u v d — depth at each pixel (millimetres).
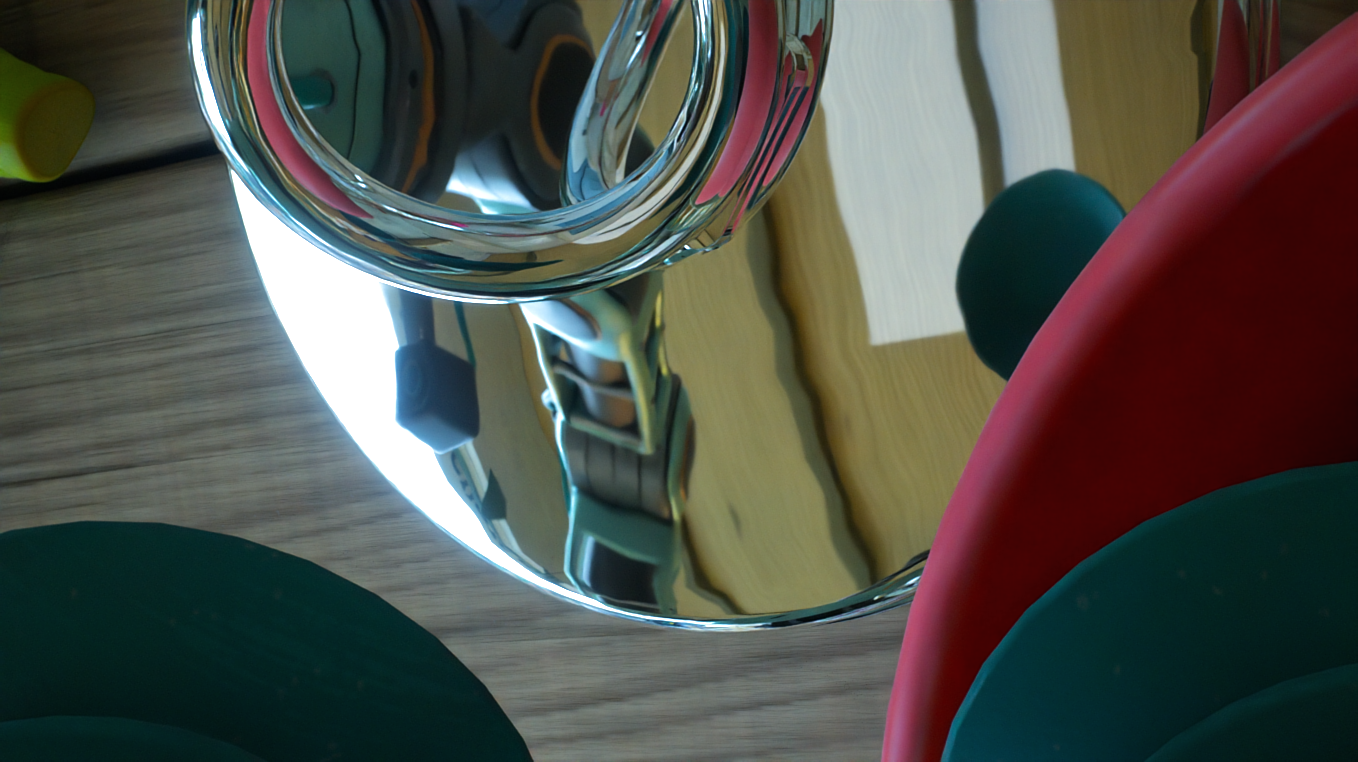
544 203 165
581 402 166
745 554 162
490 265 155
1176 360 118
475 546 177
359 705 85
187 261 277
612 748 251
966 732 87
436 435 176
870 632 232
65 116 273
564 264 154
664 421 163
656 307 161
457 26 167
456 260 155
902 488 155
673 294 160
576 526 170
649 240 153
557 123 163
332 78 176
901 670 120
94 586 84
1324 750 77
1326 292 125
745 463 160
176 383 280
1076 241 146
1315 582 81
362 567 267
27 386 295
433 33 168
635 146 159
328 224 152
